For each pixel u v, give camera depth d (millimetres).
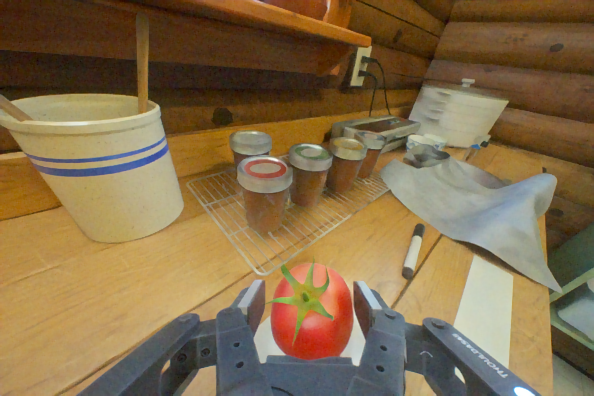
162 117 382
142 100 272
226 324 87
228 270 261
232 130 446
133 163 234
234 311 96
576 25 724
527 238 318
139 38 248
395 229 368
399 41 791
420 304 254
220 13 265
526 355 220
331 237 331
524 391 57
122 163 225
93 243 269
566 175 839
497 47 866
